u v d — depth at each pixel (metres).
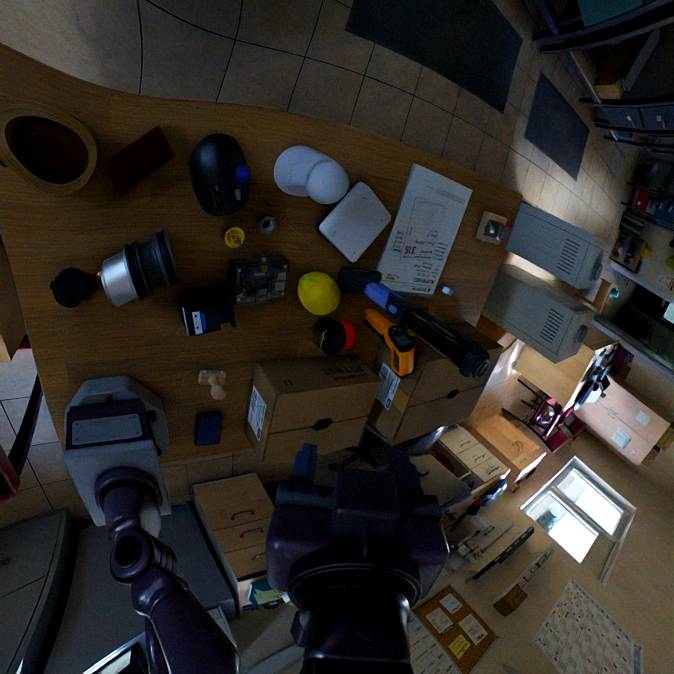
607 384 3.526
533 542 2.799
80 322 0.478
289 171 0.526
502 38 1.496
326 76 1.216
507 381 3.802
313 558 0.149
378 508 0.162
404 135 1.578
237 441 0.827
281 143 0.541
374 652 0.106
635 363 4.191
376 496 0.171
